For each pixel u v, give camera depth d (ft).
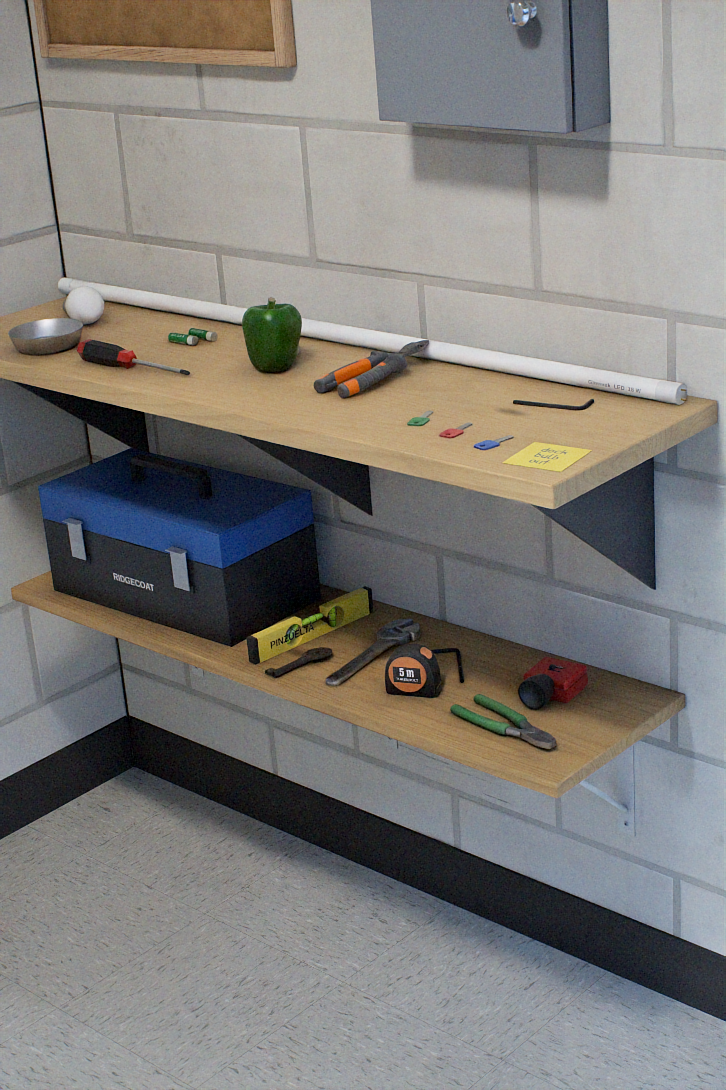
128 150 9.140
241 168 8.622
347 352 8.227
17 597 9.500
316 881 9.655
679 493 7.498
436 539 8.576
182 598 8.745
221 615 8.593
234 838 10.125
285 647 8.528
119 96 9.051
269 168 8.493
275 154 8.434
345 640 8.600
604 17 6.927
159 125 8.916
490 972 8.787
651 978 8.569
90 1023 8.651
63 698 10.497
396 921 9.252
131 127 9.064
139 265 9.392
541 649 8.352
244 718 10.111
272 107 8.345
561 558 8.070
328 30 7.950
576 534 7.211
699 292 7.094
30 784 10.422
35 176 9.569
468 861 9.192
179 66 8.679
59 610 9.264
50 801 10.567
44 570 10.189
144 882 9.774
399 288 8.191
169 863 9.933
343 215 8.267
